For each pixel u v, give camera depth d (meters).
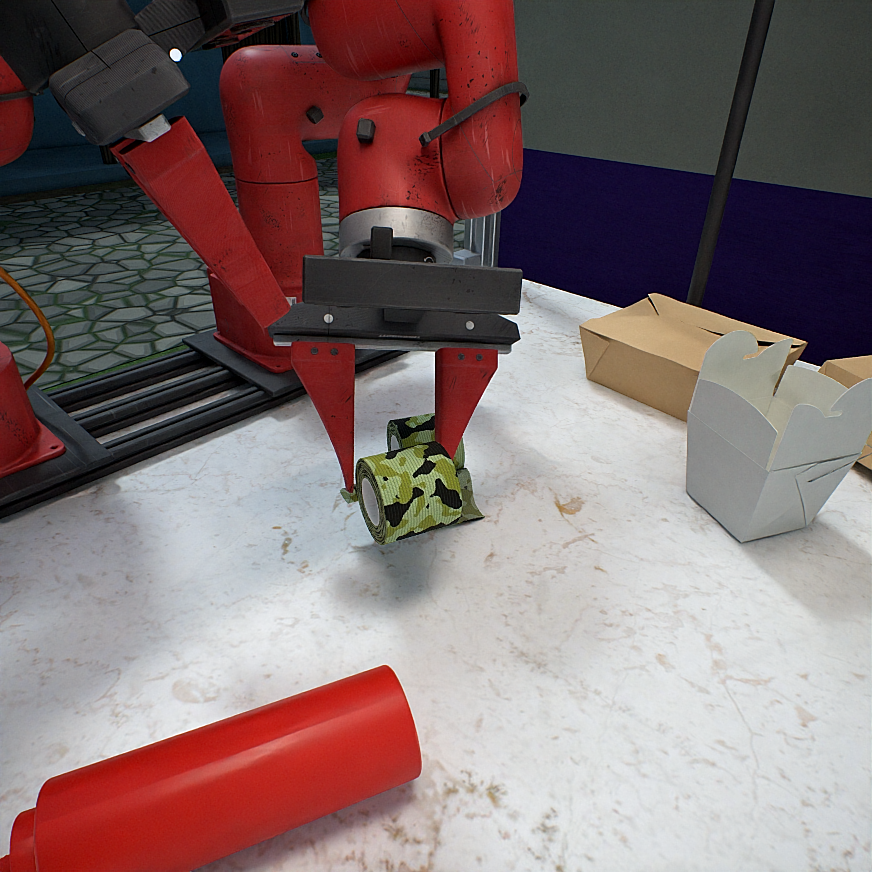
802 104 1.724
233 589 0.440
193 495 0.528
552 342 0.801
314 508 0.516
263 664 0.389
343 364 0.416
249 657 0.393
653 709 0.368
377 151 0.406
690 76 1.878
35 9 0.239
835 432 0.433
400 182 0.404
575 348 0.786
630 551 0.480
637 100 2.002
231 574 0.452
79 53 0.249
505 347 0.448
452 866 0.297
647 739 0.352
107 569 0.454
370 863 0.297
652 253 2.156
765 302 1.977
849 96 1.651
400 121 0.404
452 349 0.431
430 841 0.306
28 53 0.248
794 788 0.330
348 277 0.353
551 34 2.103
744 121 0.677
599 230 2.252
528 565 0.465
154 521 0.499
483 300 0.371
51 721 0.355
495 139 0.392
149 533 0.487
